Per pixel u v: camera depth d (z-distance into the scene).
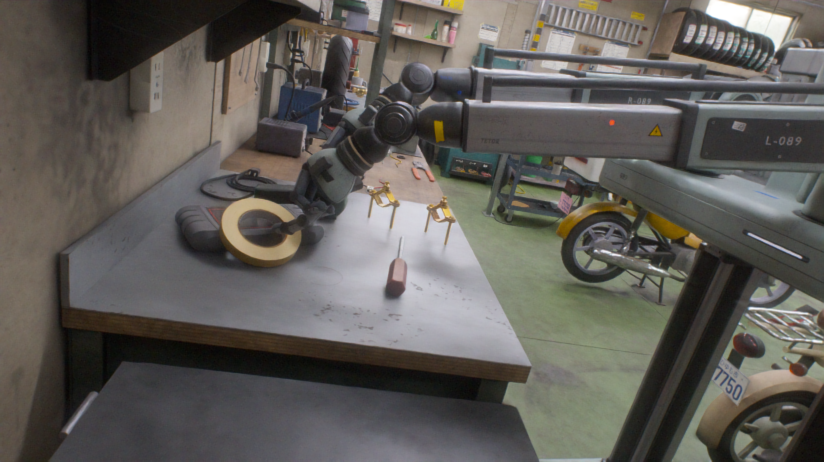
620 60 0.940
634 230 3.073
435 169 5.722
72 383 0.657
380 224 1.101
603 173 1.128
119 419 0.522
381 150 0.744
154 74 0.714
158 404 0.551
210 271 0.757
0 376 0.520
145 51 0.596
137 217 0.771
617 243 3.336
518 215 4.610
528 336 2.534
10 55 0.457
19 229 0.511
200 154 1.074
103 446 0.488
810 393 1.707
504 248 3.693
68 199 0.594
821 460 0.897
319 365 0.727
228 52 1.047
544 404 2.037
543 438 1.846
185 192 0.993
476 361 0.681
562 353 2.445
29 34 0.478
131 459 0.481
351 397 0.624
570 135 0.703
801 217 0.737
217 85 1.145
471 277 0.931
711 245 1.159
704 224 0.857
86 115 0.604
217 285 0.723
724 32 5.430
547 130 0.705
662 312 3.169
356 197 1.249
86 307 0.614
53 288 0.594
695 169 0.978
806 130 0.660
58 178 0.566
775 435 1.748
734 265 1.125
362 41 5.594
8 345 0.525
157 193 0.839
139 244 0.792
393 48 5.645
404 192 1.380
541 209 4.433
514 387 2.104
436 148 6.082
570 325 2.743
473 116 0.710
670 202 0.933
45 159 0.536
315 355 0.658
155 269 0.730
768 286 3.422
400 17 5.519
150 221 0.828
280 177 1.278
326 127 2.039
